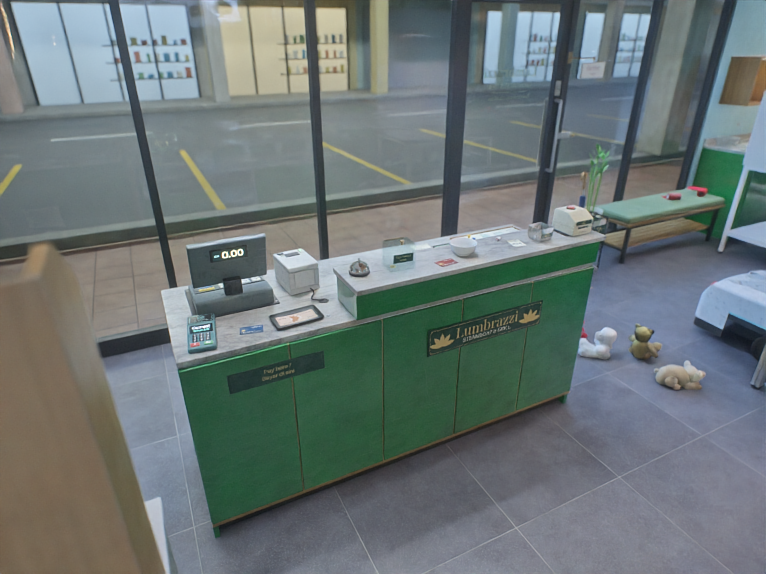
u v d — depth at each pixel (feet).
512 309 7.388
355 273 6.295
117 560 2.271
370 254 8.175
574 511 7.009
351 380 6.572
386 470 7.706
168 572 3.427
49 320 1.746
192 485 7.473
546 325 7.914
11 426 1.830
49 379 1.824
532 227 7.373
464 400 7.748
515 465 7.776
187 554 6.465
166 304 6.663
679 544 6.538
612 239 15.274
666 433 8.381
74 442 1.961
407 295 6.426
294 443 6.565
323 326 6.115
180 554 6.466
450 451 8.052
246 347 5.738
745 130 17.113
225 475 6.271
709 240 16.307
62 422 1.908
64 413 1.898
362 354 6.481
